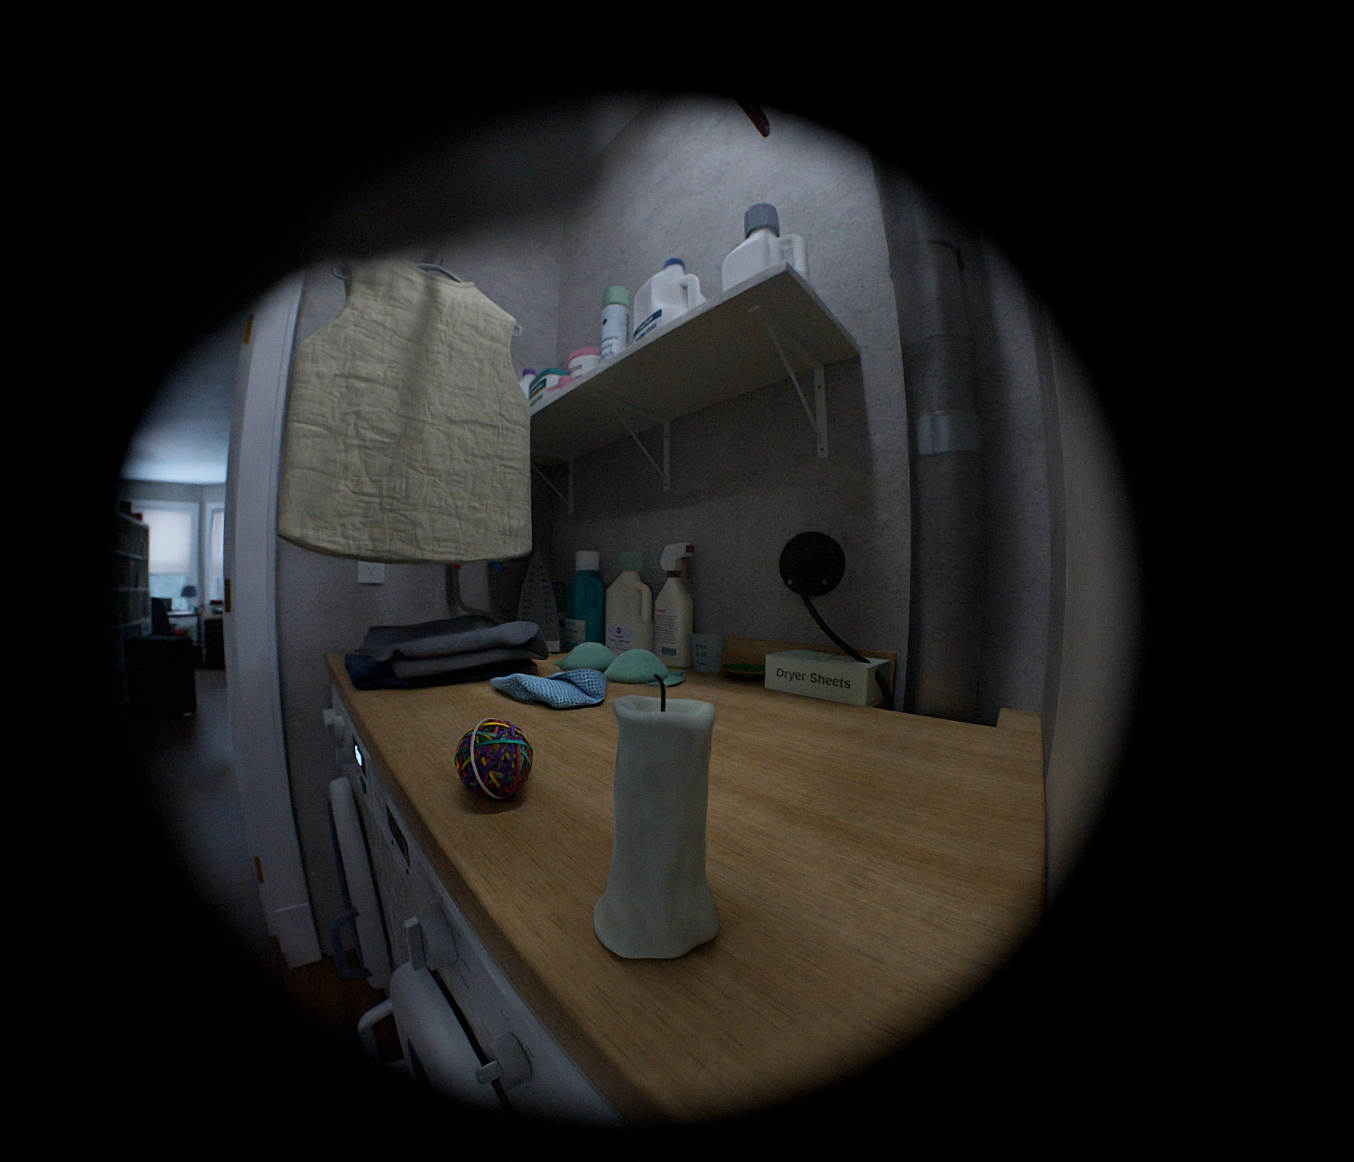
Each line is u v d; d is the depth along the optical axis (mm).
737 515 886
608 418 1014
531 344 1352
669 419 1015
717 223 880
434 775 346
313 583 974
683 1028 129
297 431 586
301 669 960
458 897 228
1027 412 493
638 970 157
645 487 1096
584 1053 131
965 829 247
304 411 589
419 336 696
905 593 642
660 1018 134
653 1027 130
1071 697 220
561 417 1007
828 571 710
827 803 302
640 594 1024
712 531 938
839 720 514
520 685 608
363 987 891
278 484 920
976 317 526
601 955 166
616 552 1190
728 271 683
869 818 275
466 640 697
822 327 605
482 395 787
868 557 686
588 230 1273
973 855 217
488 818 281
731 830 271
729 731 481
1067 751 208
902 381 623
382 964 609
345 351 618
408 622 1142
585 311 1287
